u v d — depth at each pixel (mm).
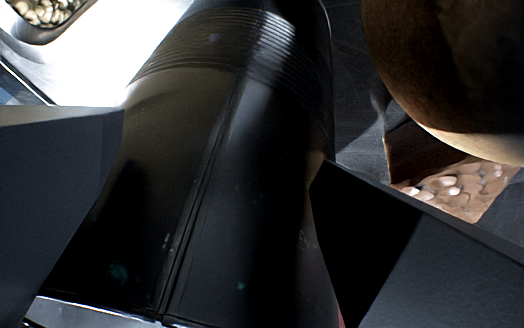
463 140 100
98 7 167
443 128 102
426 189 208
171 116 79
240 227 62
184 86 88
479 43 69
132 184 64
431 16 75
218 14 124
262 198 69
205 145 72
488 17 64
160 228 57
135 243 55
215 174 68
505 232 288
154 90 89
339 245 63
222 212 63
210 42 107
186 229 58
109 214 59
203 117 79
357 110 244
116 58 239
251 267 59
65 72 255
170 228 57
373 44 104
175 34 123
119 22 214
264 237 64
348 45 205
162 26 213
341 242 62
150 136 74
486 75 72
